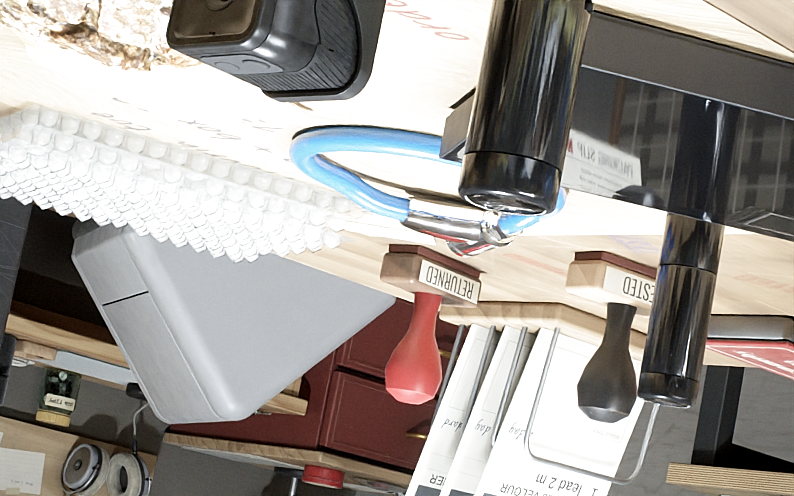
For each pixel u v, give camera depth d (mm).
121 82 759
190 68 716
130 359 2760
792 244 847
